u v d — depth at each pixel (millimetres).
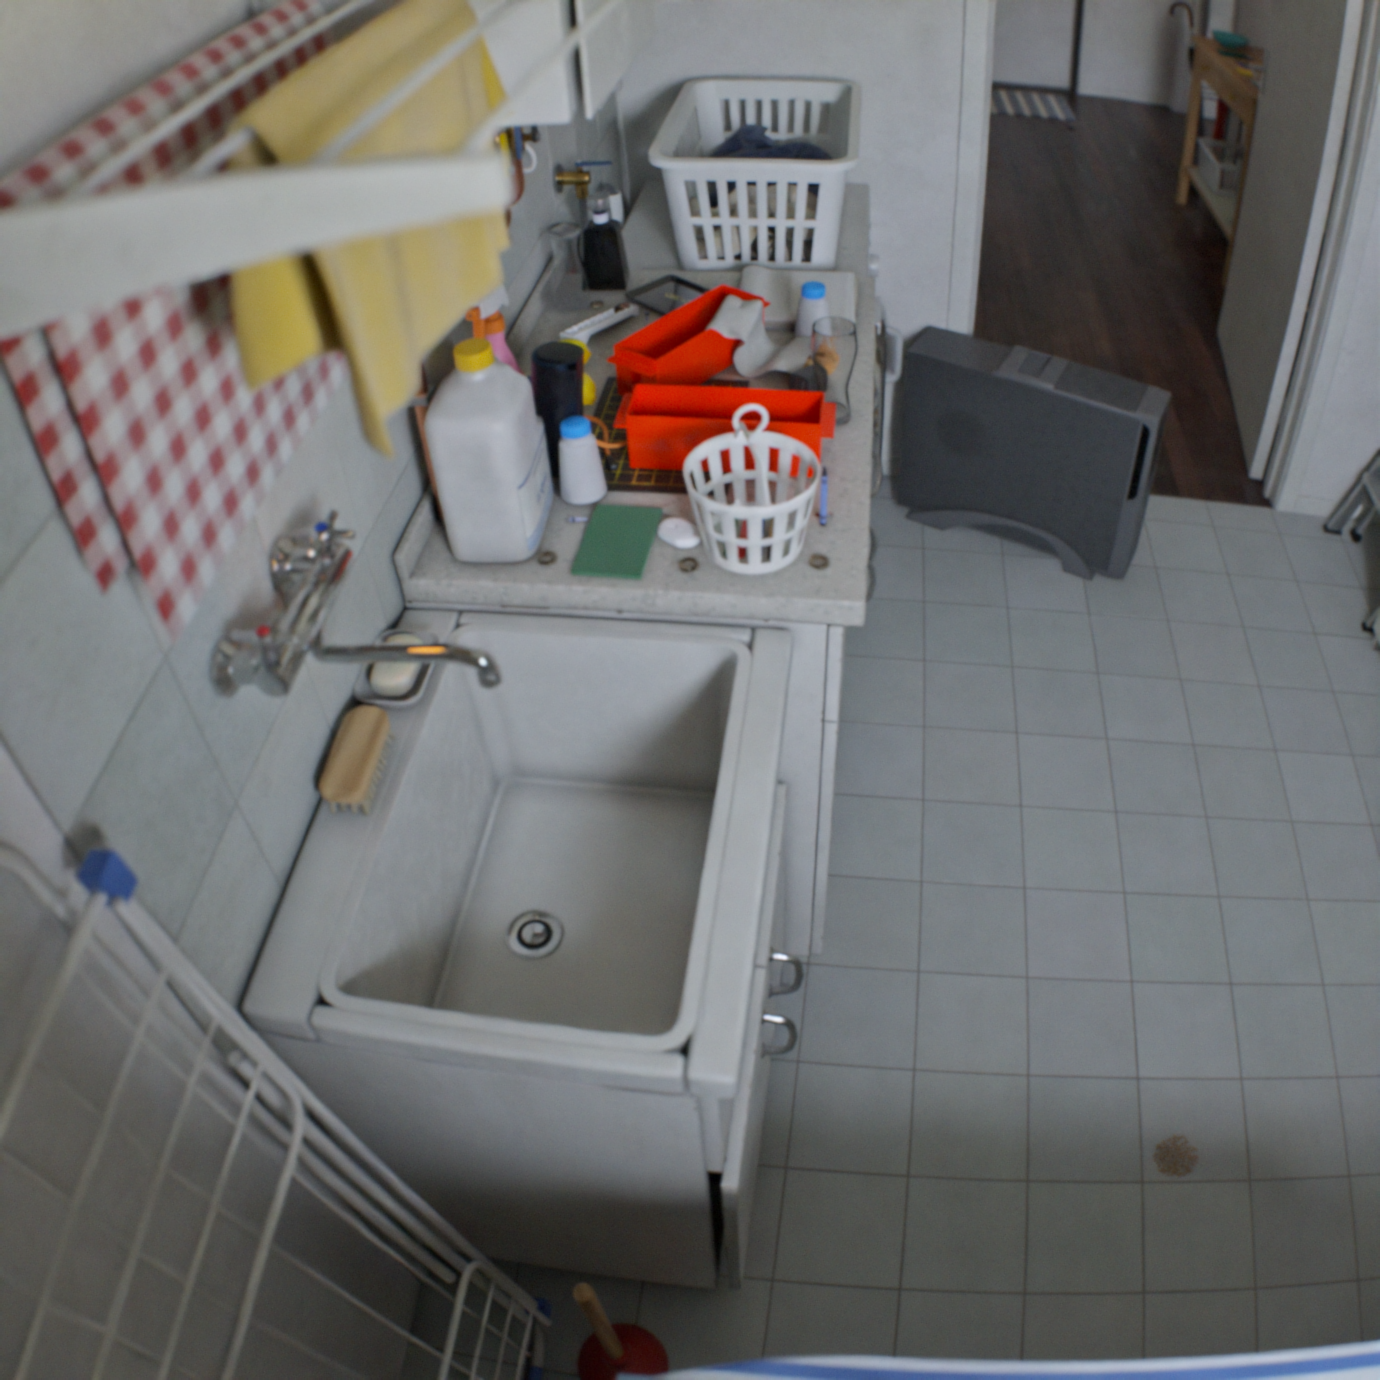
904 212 2543
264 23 797
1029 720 2459
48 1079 788
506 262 1793
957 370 2600
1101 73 5541
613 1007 1383
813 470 1421
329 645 1128
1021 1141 1809
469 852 1516
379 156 692
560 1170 1267
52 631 782
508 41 1002
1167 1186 1721
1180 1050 1896
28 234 492
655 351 1759
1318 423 2718
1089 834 2241
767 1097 1902
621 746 1565
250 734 1116
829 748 1591
